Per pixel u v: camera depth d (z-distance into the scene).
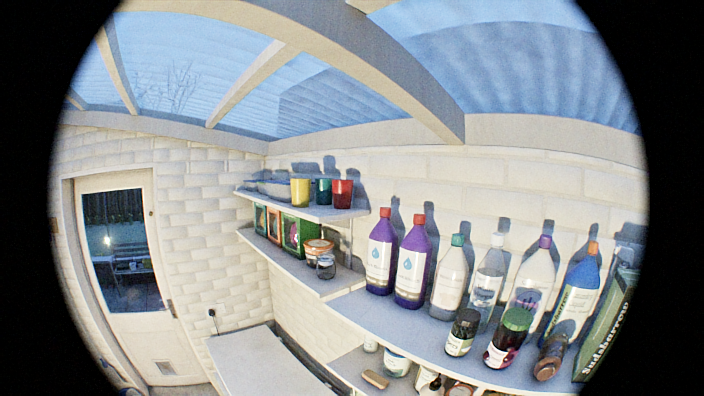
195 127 1.044
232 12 0.158
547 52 0.213
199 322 1.154
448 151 0.567
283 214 0.993
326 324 1.046
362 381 0.569
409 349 0.413
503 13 0.191
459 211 0.557
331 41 0.228
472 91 0.500
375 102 0.750
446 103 0.441
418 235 0.566
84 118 0.416
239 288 1.374
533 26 0.179
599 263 0.233
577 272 0.251
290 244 1.023
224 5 0.142
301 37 0.222
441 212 0.596
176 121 0.988
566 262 0.325
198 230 1.166
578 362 0.131
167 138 0.965
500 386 0.232
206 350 1.166
